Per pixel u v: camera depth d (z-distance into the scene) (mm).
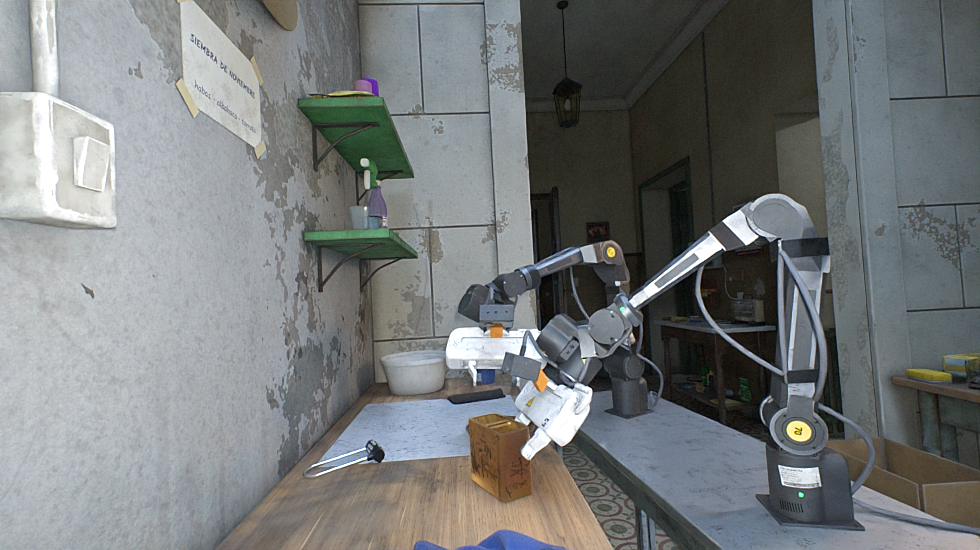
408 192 1647
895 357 1720
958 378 1618
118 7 459
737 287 3625
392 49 1662
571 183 5577
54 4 365
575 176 5584
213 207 610
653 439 885
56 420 367
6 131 327
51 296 367
